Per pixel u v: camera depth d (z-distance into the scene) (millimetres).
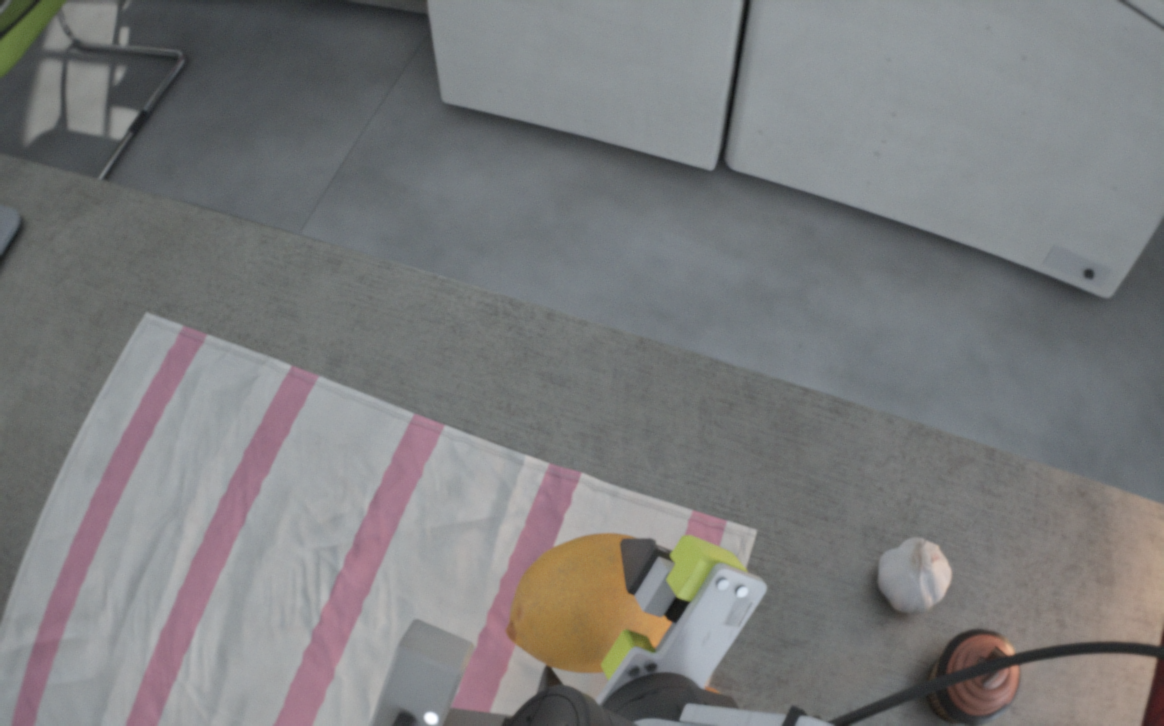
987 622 594
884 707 320
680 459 656
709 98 1714
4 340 708
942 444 659
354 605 606
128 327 711
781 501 641
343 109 2043
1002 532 625
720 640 416
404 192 1924
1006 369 1720
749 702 575
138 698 569
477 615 604
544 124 1940
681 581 410
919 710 567
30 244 757
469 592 612
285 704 573
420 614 604
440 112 2031
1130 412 1670
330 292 724
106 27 2261
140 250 748
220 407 676
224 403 677
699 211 1894
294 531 631
